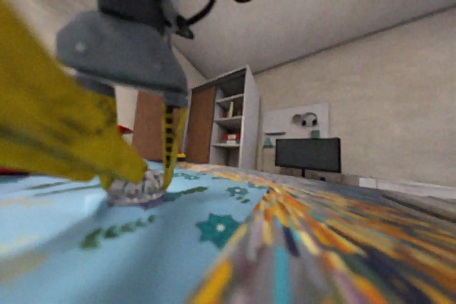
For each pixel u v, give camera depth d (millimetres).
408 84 923
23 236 68
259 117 1606
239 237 88
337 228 112
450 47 833
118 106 945
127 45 86
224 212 124
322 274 64
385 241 98
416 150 860
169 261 63
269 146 1156
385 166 933
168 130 123
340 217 137
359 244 91
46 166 71
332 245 88
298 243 87
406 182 653
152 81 97
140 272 56
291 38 1197
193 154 1427
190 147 1478
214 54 1472
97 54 83
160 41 91
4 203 97
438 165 800
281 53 1377
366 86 1058
